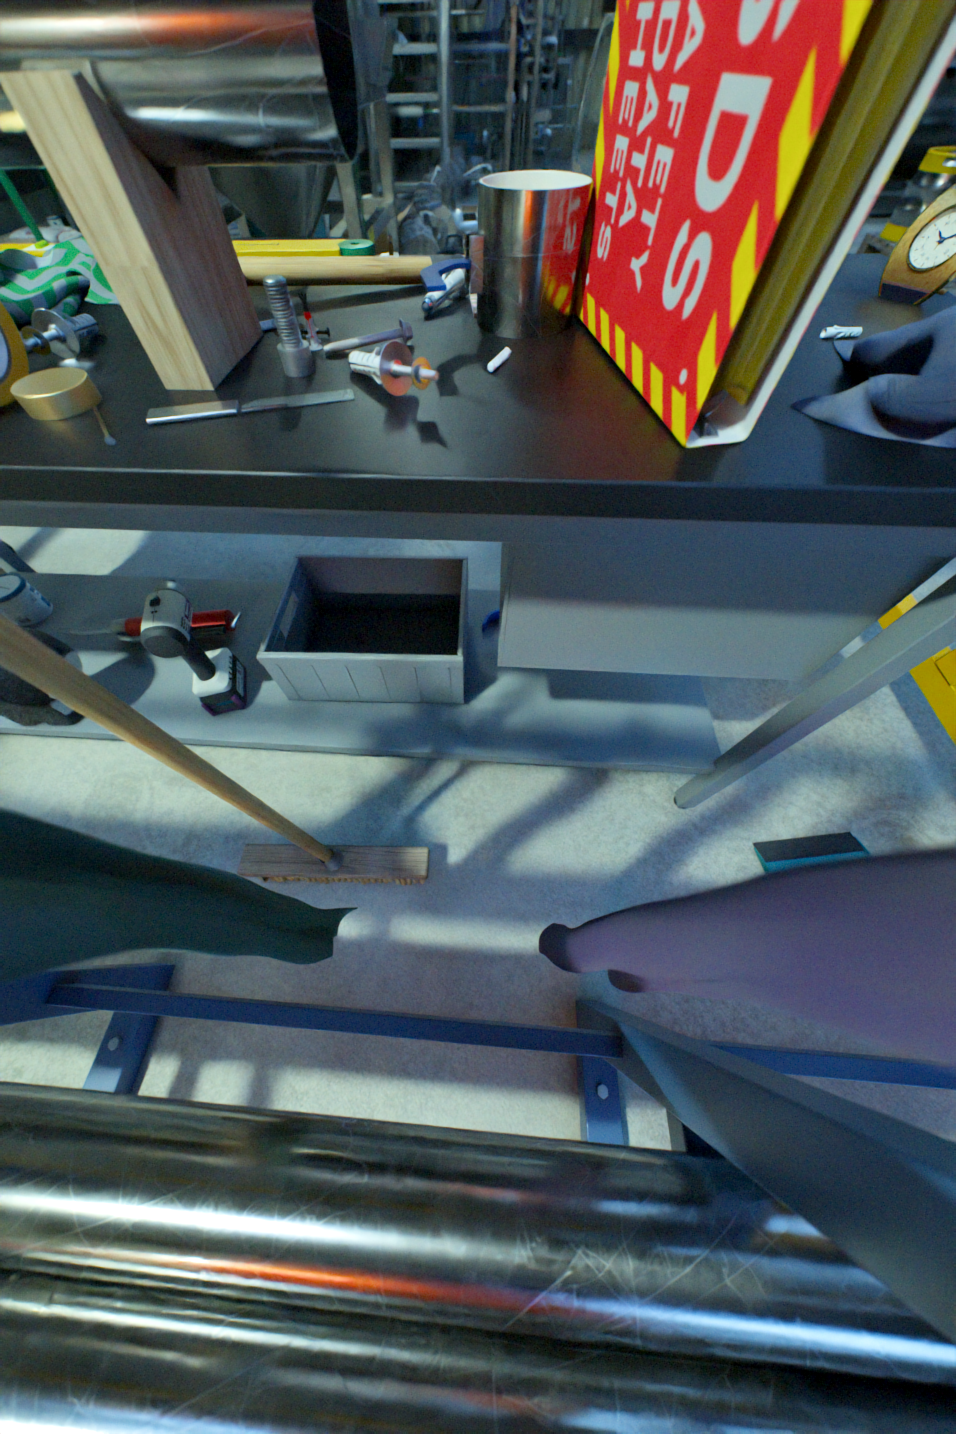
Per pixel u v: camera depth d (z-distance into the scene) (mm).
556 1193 309
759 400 298
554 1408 262
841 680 539
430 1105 708
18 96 252
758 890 163
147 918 212
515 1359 279
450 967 814
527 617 527
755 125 218
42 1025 775
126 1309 293
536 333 433
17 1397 261
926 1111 695
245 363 413
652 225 310
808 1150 242
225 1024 772
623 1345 278
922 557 414
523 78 4180
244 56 246
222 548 1512
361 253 565
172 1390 263
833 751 1047
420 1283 282
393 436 331
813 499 293
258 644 1003
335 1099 714
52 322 406
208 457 318
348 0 1729
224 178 2072
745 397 298
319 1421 256
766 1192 315
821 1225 231
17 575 1013
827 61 181
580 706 895
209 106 265
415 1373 272
